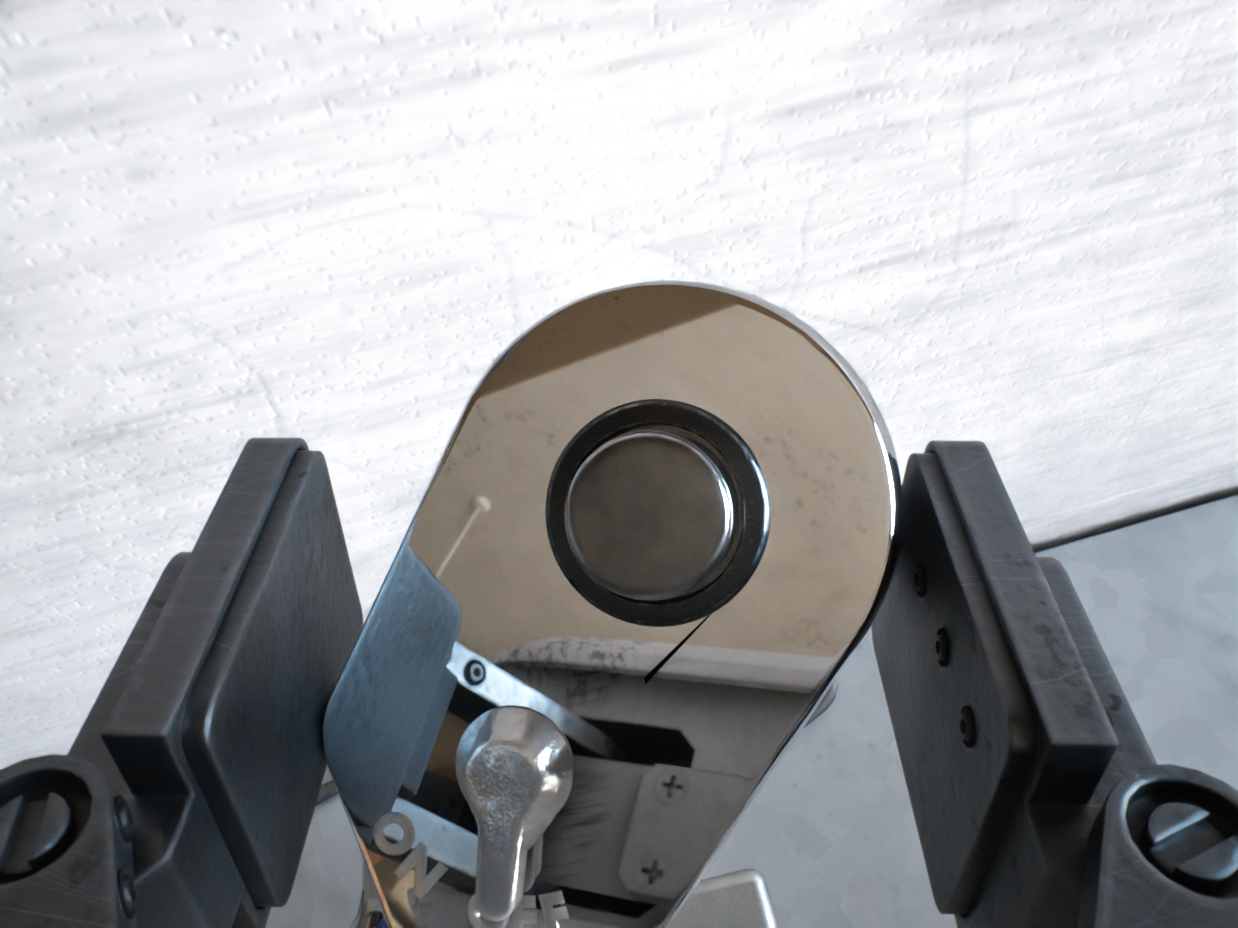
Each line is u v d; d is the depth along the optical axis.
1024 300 0.266
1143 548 0.397
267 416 0.224
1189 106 0.224
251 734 0.088
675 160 0.197
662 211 0.206
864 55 0.189
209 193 0.175
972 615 0.087
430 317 0.213
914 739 0.104
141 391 0.208
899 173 0.216
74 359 0.196
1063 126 0.218
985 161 0.220
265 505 0.097
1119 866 0.070
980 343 0.277
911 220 0.229
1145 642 0.376
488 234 0.199
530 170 0.189
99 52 0.150
